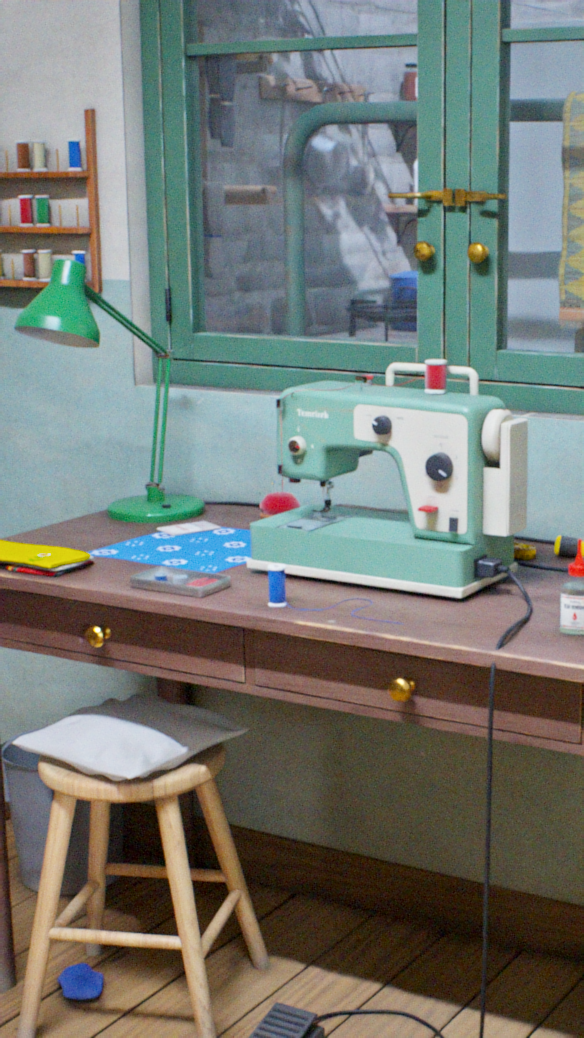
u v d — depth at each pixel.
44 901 2.358
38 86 2.778
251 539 2.276
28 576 2.263
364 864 2.847
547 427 2.473
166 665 2.217
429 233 2.547
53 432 2.952
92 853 2.583
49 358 2.914
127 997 2.548
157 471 2.856
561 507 2.496
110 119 2.723
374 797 2.806
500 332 2.548
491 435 2.112
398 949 2.725
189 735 2.355
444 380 2.189
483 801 2.700
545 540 2.498
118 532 2.551
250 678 2.154
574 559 2.396
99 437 2.901
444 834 2.754
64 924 2.459
